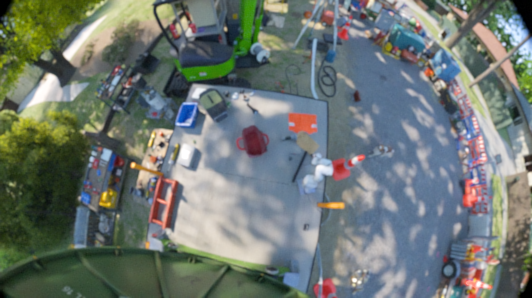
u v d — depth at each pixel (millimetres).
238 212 1951
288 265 1746
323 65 3932
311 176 1650
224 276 1416
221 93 2457
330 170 1494
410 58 3982
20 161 1145
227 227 1895
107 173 2363
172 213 1927
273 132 2258
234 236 1863
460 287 1399
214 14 1976
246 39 2859
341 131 3344
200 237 1849
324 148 2193
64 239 2239
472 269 1398
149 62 4014
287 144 2207
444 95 3690
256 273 1525
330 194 2959
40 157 1594
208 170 2101
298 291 1197
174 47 2288
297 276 1532
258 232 1881
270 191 2028
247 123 2297
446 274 1975
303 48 4134
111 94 2732
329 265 2557
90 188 2204
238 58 3166
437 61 3563
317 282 2461
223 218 1927
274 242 1844
